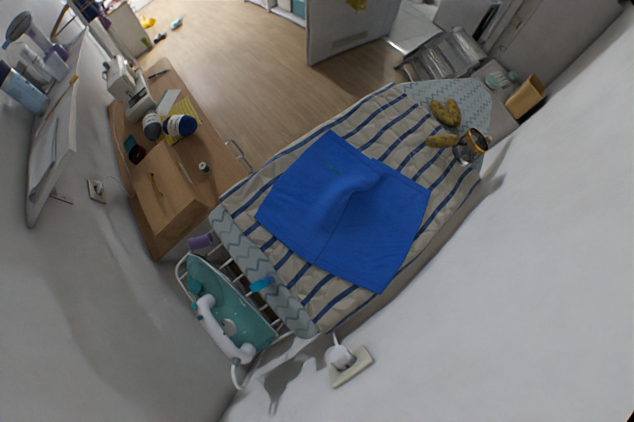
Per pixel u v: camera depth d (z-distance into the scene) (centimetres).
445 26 191.2
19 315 8.7
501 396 8.5
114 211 56.3
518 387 7.8
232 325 40.2
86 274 30.8
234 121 160.2
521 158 45.1
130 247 55.6
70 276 25.4
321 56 167.8
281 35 184.5
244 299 47.2
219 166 72.3
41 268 18.0
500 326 15.9
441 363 18.8
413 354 24.6
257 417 30.0
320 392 29.8
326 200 51.5
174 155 66.5
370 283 48.7
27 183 19.1
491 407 8.4
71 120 22.1
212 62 176.8
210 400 38.2
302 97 164.8
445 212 52.6
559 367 5.7
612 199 8.2
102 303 31.0
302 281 49.5
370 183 52.9
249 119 160.4
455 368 16.2
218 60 177.2
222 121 160.4
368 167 54.3
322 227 51.2
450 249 46.9
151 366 31.9
